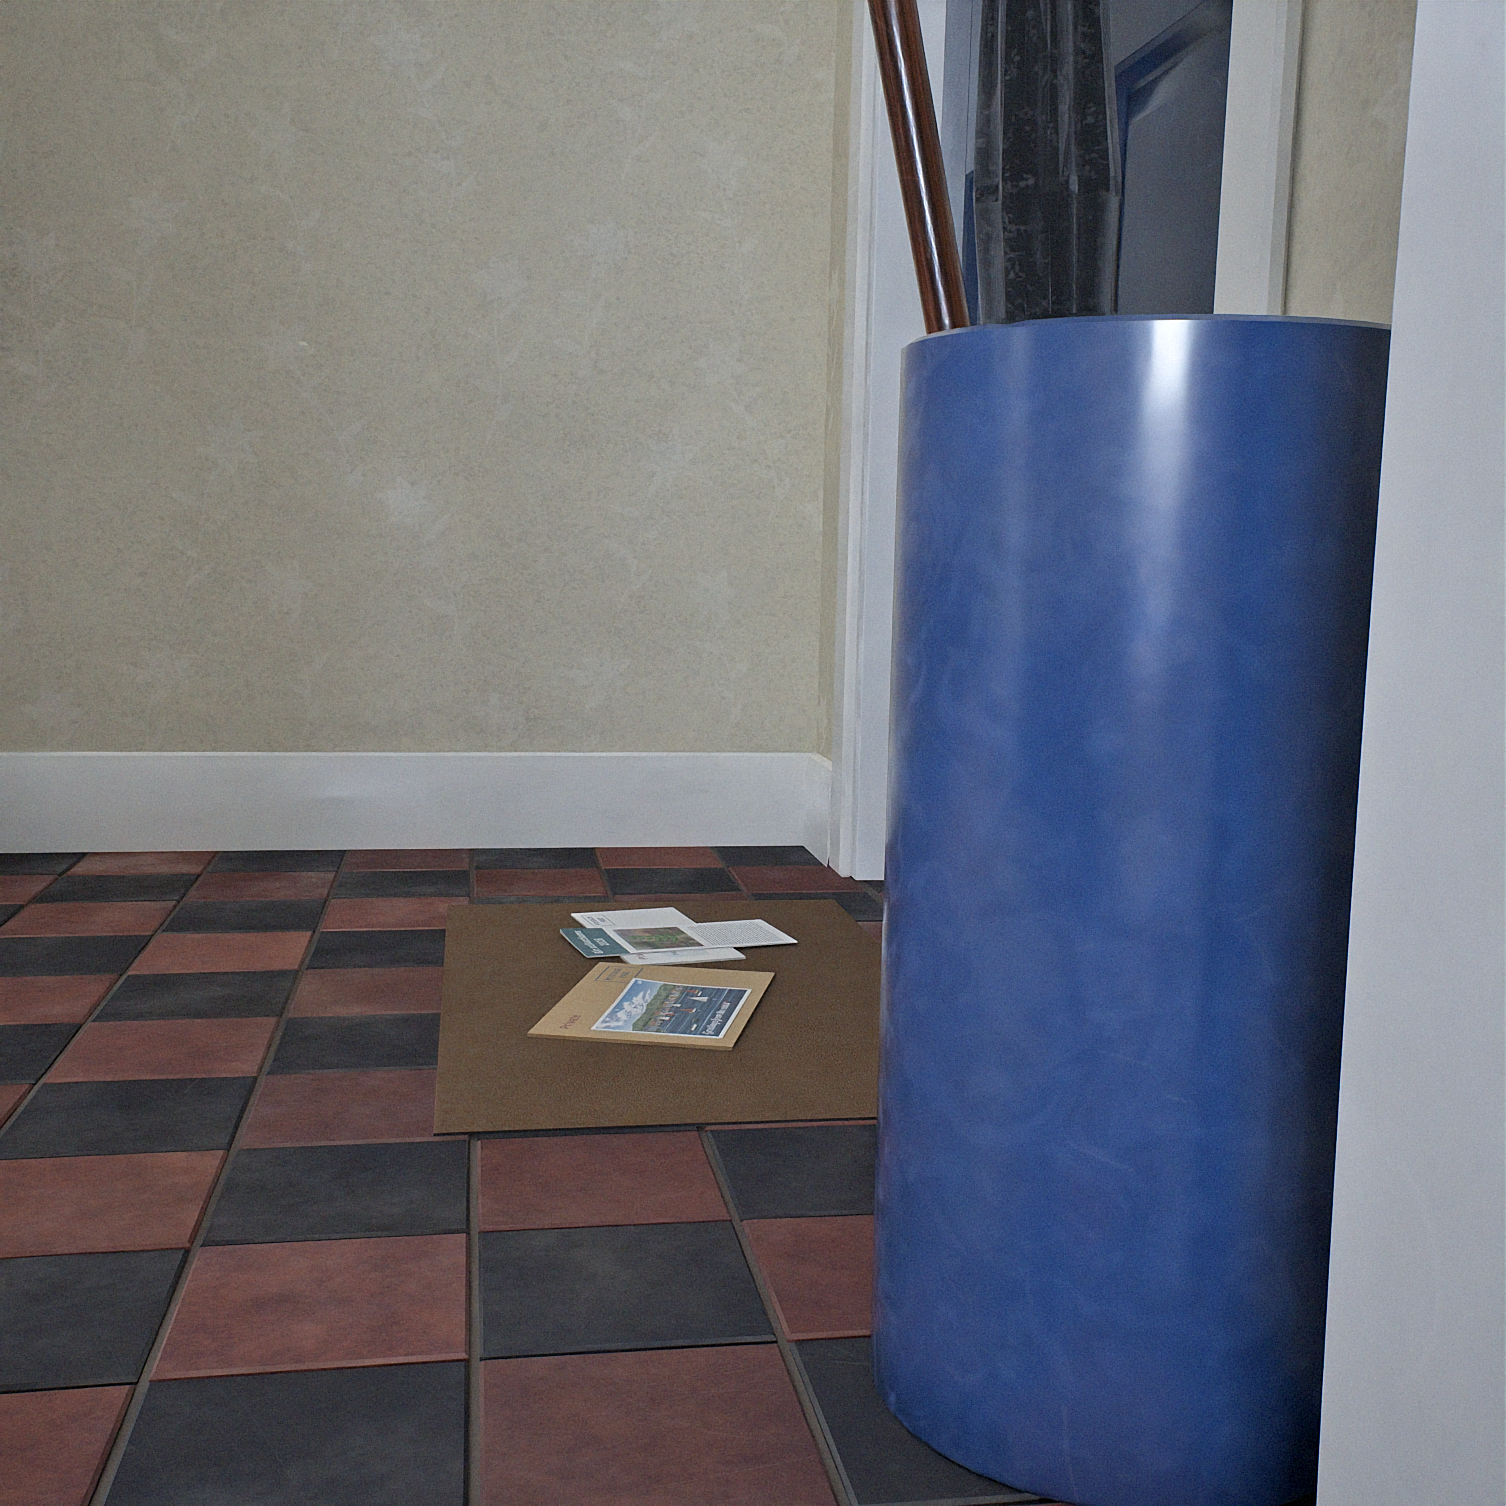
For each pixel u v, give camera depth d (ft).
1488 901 1.495
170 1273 2.998
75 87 6.497
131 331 6.635
